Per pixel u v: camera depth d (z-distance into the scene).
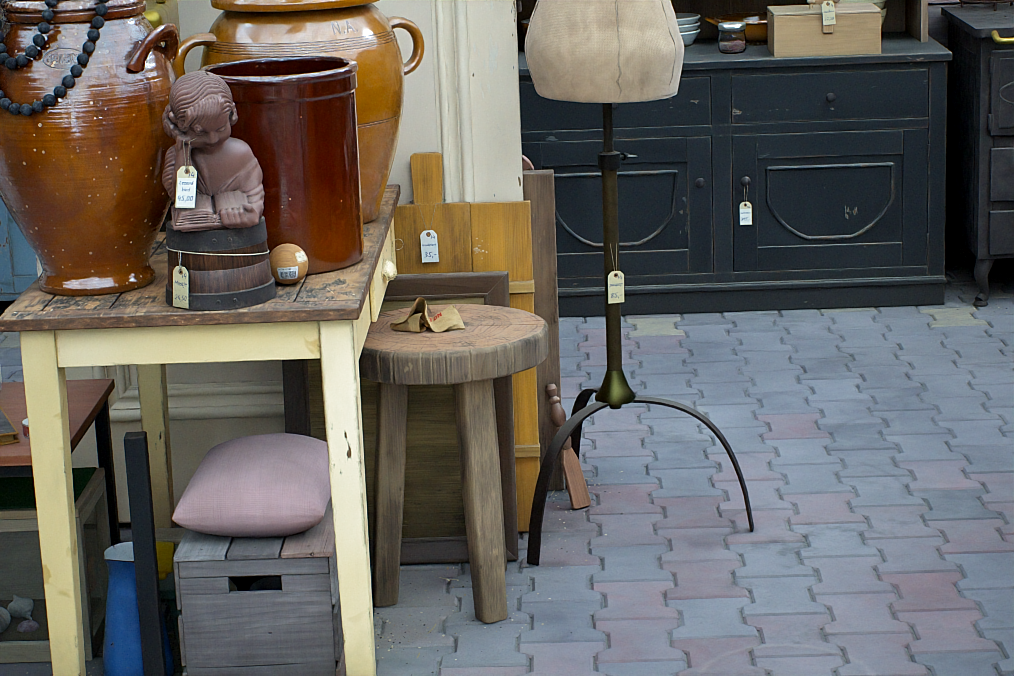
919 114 6.272
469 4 4.481
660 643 4.050
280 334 3.557
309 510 3.721
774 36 6.221
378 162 4.087
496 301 4.434
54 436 3.602
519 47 6.679
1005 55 6.165
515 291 4.567
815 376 5.728
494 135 4.548
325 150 3.708
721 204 6.347
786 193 6.343
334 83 3.693
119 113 3.535
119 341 3.565
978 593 4.228
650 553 4.506
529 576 4.411
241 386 4.702
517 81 4.519
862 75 6.247
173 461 4.737
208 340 3.562
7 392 4.190
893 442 5.164
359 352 3.693
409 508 4.492
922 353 5.903
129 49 3.561
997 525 4.590
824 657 3.957
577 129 6.308
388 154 4.112
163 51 3.646
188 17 4.510
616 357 4.565
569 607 4.237
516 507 4.474
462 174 4.561
